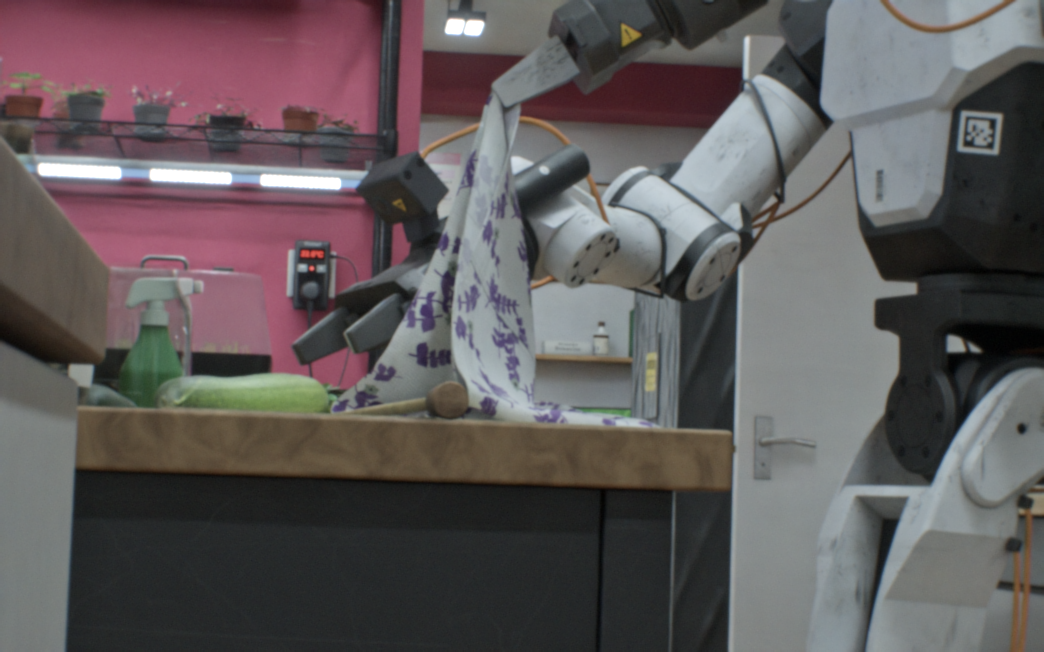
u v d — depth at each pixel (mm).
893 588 1876
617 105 9996
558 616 1272
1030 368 1927
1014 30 1867
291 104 3885
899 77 1949
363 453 1239
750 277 5357
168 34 3873
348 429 1239
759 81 2193
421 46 3916
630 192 2152
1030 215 1905
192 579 1253
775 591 5305
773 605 5302
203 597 1253
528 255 1879
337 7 3906
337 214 3878
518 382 1551
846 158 2268
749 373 5338
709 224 2130
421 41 3917
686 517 8005
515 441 1248
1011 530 1902
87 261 569
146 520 1253
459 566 1269
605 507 1271
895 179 1963
